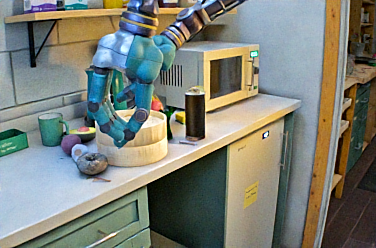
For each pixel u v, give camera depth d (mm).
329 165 1714
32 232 679
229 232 1492
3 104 1162
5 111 1173
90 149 1078
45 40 1124
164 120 994
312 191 1764
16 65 1172
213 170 1336
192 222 1481
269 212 1799
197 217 1454
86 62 1408
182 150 1066
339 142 2540
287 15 1633
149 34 739
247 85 1605
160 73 1506
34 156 1022
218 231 1398
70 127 1292
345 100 2318
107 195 827
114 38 748
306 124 1716
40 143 1130
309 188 1787
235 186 1448
